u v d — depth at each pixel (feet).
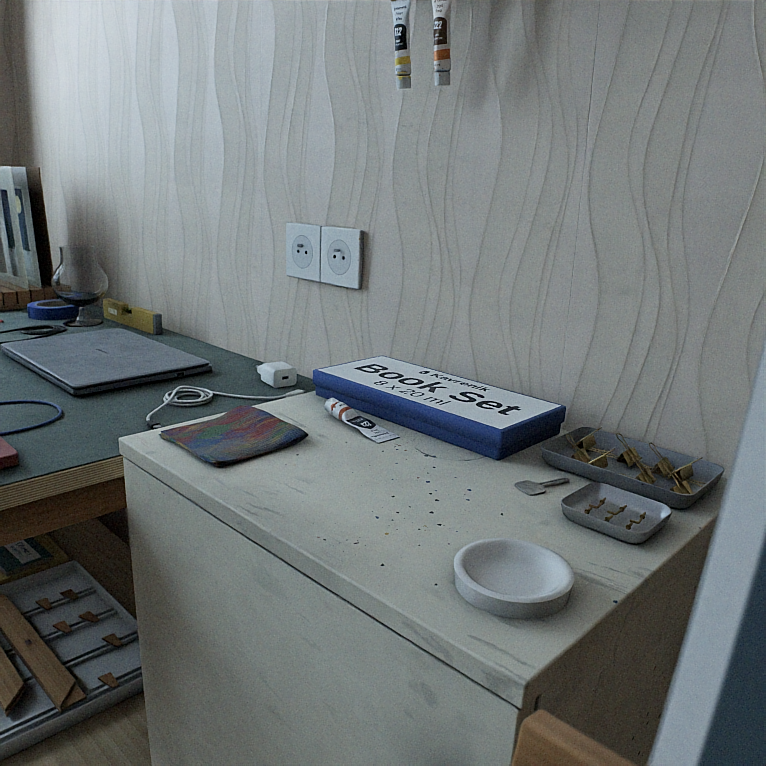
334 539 1.660
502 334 2.690
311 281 3.447
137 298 4.822
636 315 2.291
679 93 2.062
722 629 0.580
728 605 0.578
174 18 3.910
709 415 2.176
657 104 2.115
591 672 1.436
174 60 3.982
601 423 2.454
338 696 1.614
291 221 3.476
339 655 1.581
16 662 3.933
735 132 1.972
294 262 3.469
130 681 3.846
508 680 1.215
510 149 2.517
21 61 5.647
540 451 2.272
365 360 2.917
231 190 3.796
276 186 3.512
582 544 1.680
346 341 3.341
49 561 5.008
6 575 4.782
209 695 2.119
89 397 3.036
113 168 4.754
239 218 3.788
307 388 3.302
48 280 5.171
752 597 0.565
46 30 5.192
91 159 4.980
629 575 1.548
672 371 2.237
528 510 1.850
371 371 2.752
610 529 1.702
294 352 3.647
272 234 3.604
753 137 1.940
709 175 2.046
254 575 1.786
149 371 3.254
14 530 2.339
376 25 2.858
